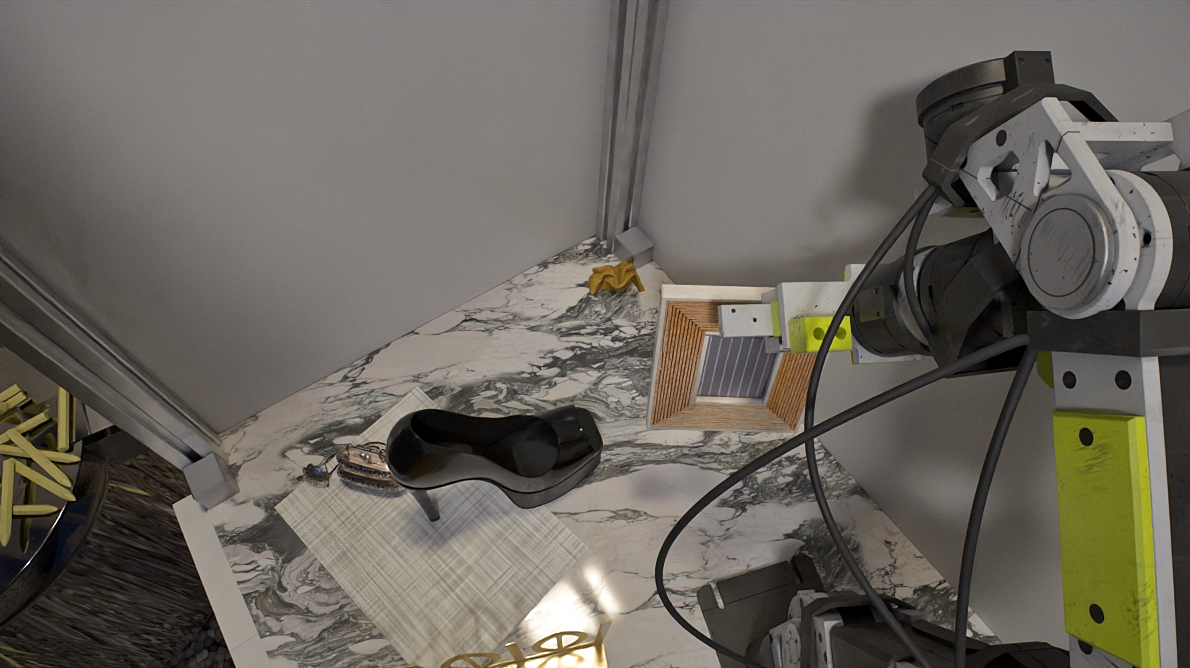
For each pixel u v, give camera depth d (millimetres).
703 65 613
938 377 265
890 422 639
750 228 676
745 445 759
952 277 306
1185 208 207
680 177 738
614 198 810
